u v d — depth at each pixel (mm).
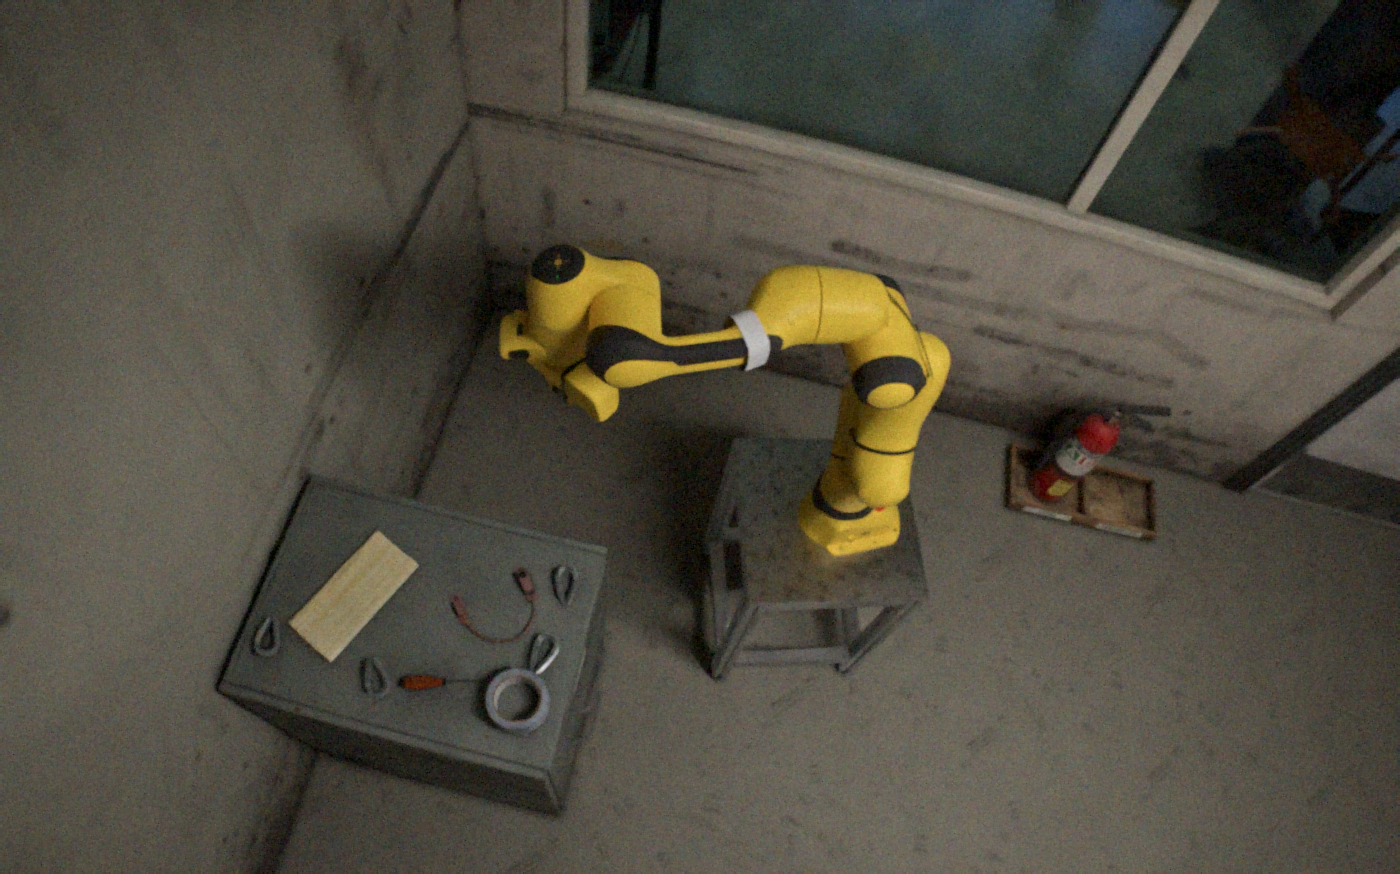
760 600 1766
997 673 2412
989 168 3471
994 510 2673
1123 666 2466
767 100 3498
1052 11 4181
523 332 1216
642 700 2260
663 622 2372
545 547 1679
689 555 2478
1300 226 3588
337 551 1619
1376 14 2768
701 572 2457
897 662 2395
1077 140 3656
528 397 2665
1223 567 2675
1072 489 2737
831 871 2100
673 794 2151
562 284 1088
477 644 1570
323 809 2018
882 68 3713
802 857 2110
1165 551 2678
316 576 1590
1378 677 2544
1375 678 2541
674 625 2372
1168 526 2726
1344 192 3365
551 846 2052
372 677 1514
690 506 2553
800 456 1943
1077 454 2451
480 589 1621
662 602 2400
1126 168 3611
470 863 2007
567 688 1552
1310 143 2596
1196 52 4213
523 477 2532
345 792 2046
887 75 3692
